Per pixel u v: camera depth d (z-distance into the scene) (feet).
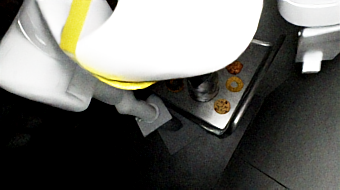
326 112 1.206
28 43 0.602
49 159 6.362
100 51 0.234
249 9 0.170
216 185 3.988
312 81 1.769
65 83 0.731
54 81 0.665
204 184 4.206
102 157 5.555
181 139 4.765
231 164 3.665
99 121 6.116
